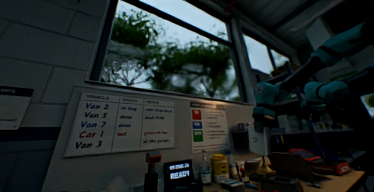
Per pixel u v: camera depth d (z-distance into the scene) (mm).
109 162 649
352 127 2026
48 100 637
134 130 750
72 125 617
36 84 636
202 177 764
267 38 2704
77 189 563
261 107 543
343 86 590
